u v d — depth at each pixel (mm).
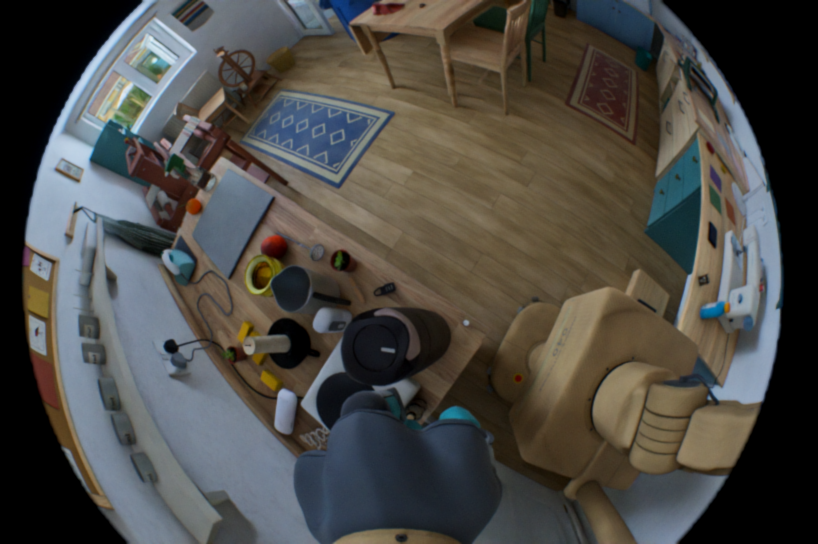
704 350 501
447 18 998
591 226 1374
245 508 359
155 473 215
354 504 77
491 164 1581
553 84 1551
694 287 557
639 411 251
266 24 1912
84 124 611
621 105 1376
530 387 598
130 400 246
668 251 1168
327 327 567
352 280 683
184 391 541
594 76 1461
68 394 134
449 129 1689
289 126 2074
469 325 612
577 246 1382
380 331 312
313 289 574
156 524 133
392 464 89
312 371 689
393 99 1848
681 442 145
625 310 395
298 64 2289
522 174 1523
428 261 1587
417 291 653
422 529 69
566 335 532
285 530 365
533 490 1083
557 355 528
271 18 1885
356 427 103
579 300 548
